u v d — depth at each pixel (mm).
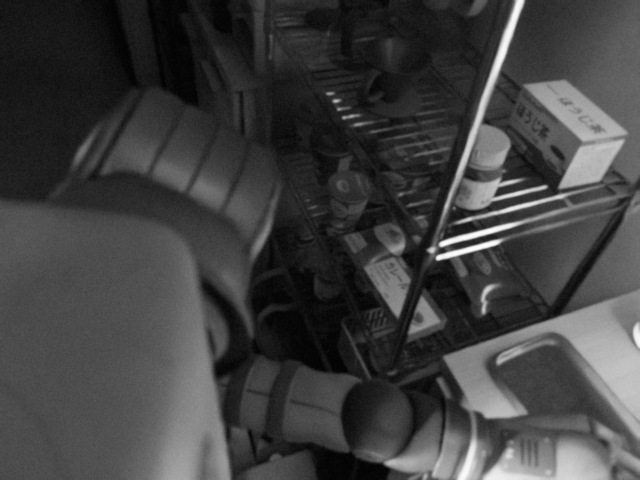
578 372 606
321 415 409
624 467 402
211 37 1295
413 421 418
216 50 1252
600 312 675
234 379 427
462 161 499
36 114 2433
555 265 929
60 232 152
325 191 1517
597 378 590
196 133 232
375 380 433
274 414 415
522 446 403
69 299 136
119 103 229
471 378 595
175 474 117
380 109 764
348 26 767
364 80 705
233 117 1246
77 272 142
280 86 1207
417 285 641
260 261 1633
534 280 991
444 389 613
